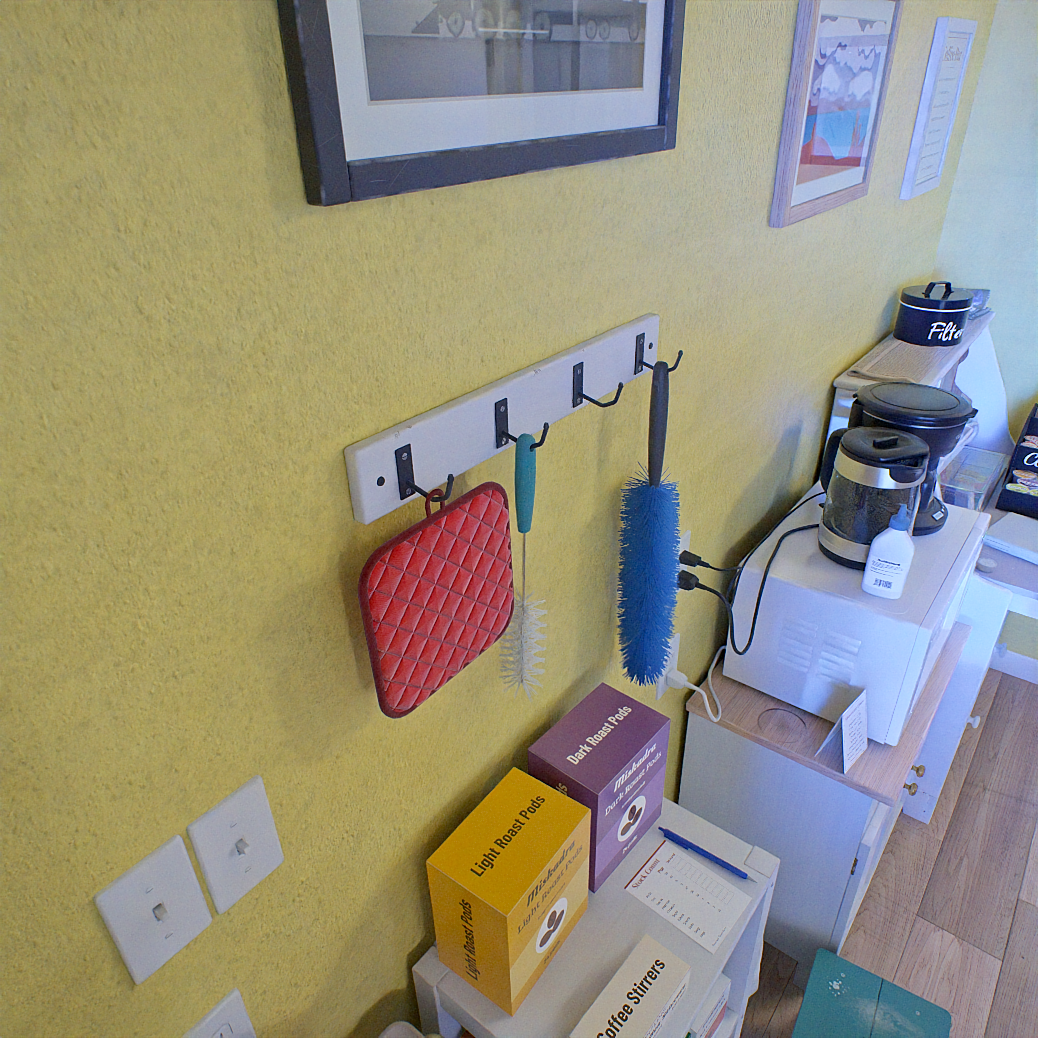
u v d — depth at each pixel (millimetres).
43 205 410
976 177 2039
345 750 746
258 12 469
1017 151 1963
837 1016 1409
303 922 774
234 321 518
